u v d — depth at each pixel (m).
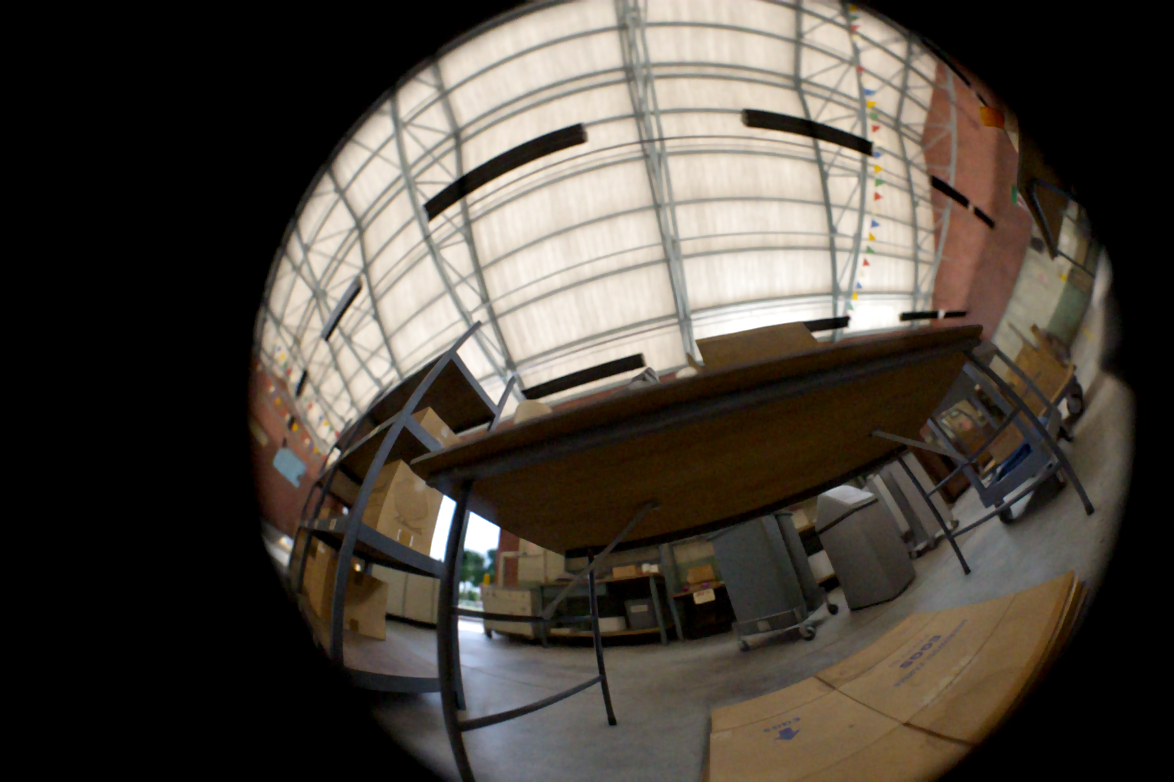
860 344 0.378
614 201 3.704
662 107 2.507
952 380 0.623
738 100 2.492
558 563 3.052
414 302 3.297
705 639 1.740
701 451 0.494
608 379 5.780
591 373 3.918
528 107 1.656
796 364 0.378
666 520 0.747
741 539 1.420
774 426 0.493
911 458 1.679
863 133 1.932
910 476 0.808
